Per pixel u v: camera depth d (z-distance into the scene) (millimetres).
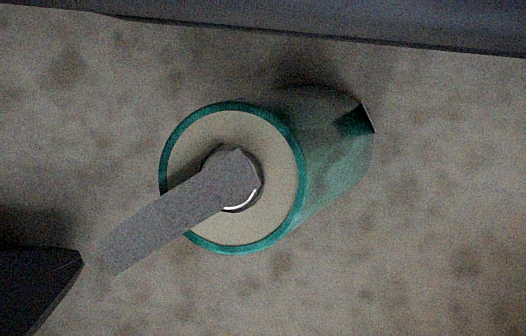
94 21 191
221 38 188
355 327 188
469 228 184
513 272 183
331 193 156
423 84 183
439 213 184
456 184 184
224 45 188
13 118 194
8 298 186
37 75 193
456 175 183
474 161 183
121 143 192
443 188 184
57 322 195
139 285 193
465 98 182
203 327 192
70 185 194
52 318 196
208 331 191
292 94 159
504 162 182
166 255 192
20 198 195
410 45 71
